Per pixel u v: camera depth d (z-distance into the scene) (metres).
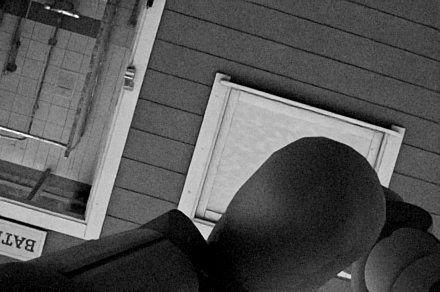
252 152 4.101
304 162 0.126
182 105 4.022
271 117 4.091
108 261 0.108
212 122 4.025
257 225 0.129
